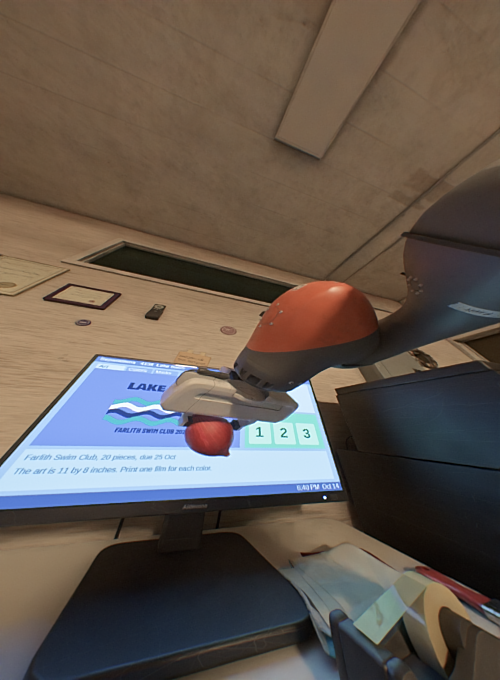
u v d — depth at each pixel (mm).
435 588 171
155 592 201
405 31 731
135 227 1500
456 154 1045
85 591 199
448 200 108
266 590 209
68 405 325
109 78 855
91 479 265
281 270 1833
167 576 223
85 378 368
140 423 336
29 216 1159
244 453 348
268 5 695
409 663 144
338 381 815
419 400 408
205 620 174
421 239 119
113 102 919
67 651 147
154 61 811
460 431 338
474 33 730
